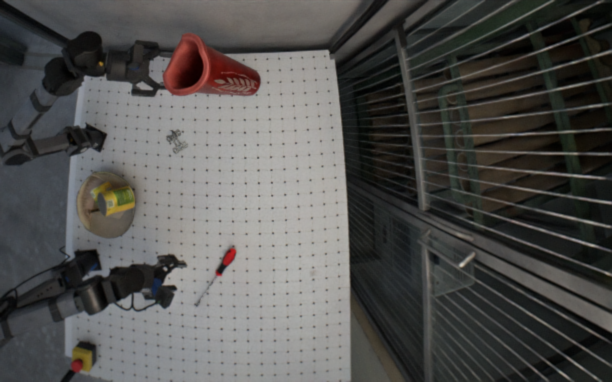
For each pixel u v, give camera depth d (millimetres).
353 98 1111
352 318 741
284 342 524
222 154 836
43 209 1259
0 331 275
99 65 544
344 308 565
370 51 937
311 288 609
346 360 475
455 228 391
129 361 486
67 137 729
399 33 726
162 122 890
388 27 890
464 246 353
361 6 718
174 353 508
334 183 771
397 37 744
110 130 875
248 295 609
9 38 1712
